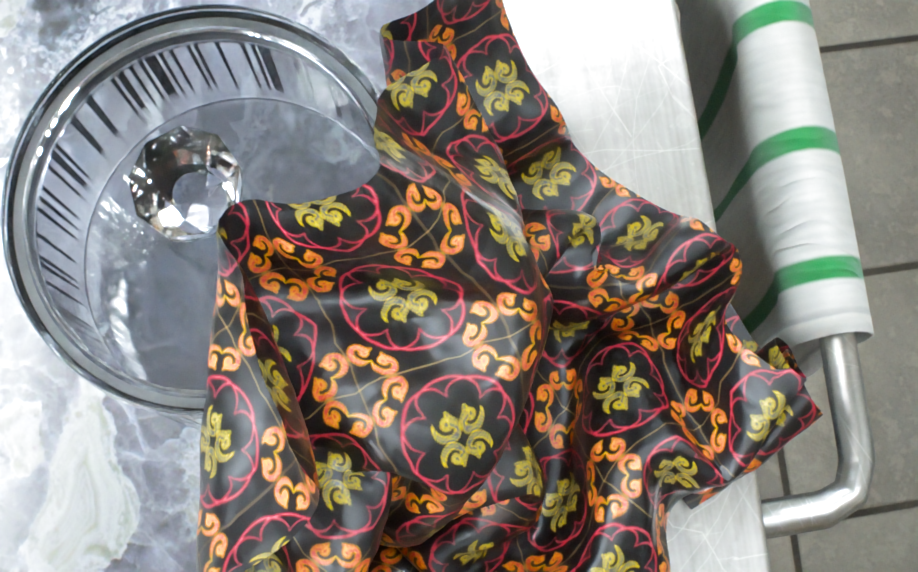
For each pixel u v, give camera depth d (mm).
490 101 543
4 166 575
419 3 580
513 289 456
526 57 577
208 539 449
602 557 511
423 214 439
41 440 560
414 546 518
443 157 490
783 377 503
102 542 555
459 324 464
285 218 443
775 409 504
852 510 583
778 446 538
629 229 554
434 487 457
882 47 1452
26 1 584
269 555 471
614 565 512
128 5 583
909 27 1454
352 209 433
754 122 617
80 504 557
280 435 439
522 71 549
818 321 588
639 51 577
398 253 444
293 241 447
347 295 466
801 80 599
